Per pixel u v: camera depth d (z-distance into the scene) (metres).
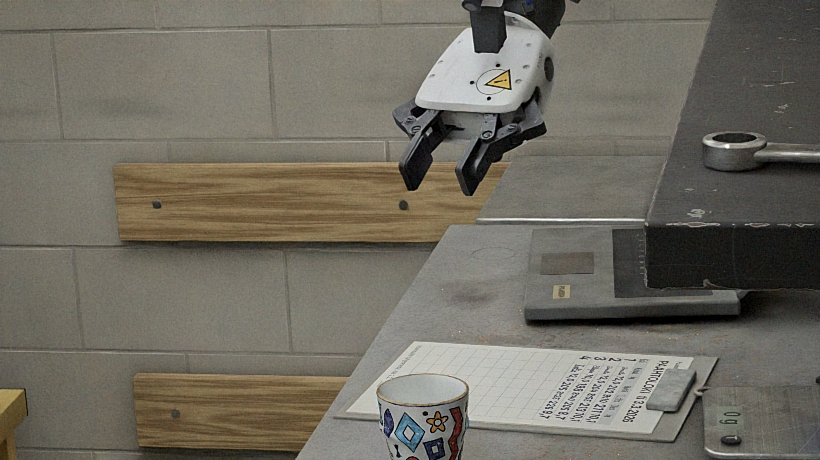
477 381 1.994
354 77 3.495
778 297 2.218
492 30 1.706
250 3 3.496
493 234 2.524
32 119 3.637
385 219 3.526
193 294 3.669
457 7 3.425
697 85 0.803
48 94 3.618
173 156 3.603
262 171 3.547
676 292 2.174
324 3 3.469
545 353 2.065
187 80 3.558
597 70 3.407
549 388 1.964
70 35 3.578
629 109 3.414
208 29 3.524
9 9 3.588
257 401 3.672
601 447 1.822
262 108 3.544
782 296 2.220
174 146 3.597
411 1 3.438
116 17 3.552
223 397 3.683
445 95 1.698
